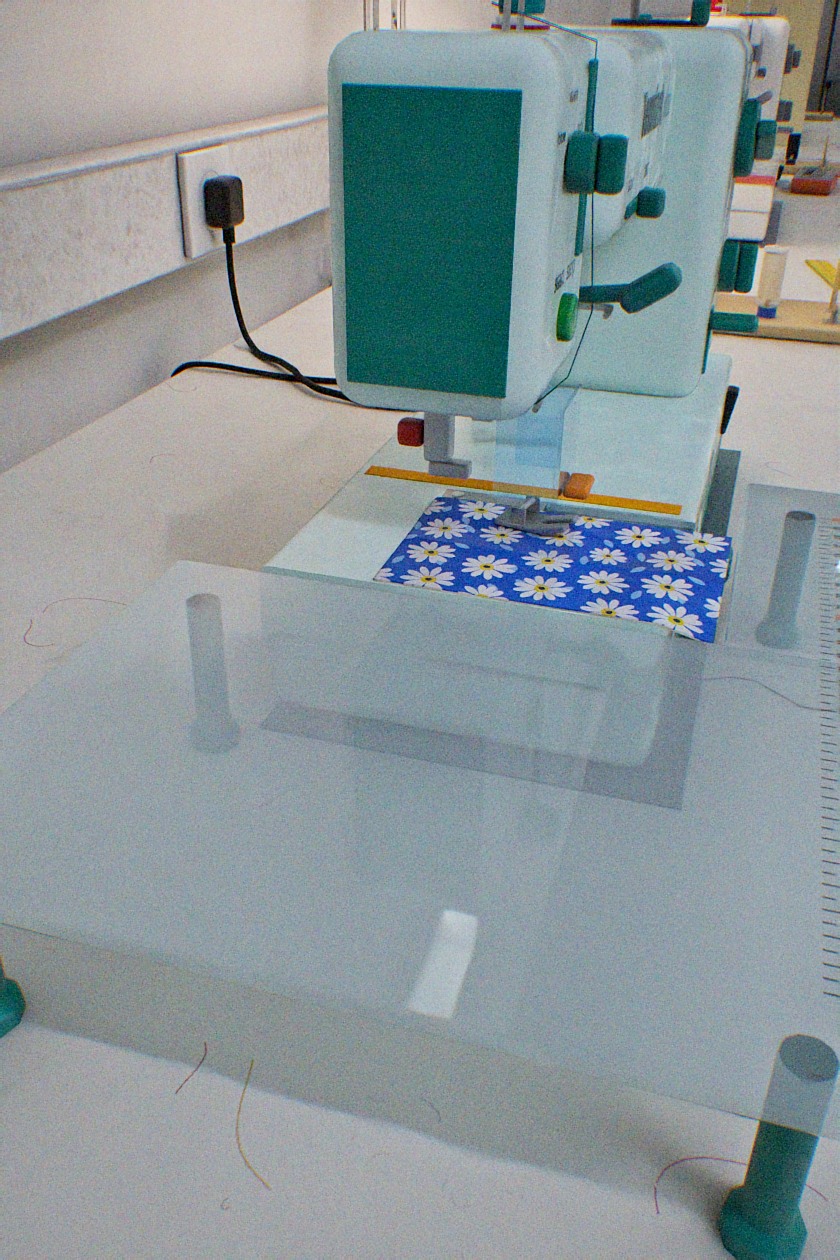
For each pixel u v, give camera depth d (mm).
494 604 439
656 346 653
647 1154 311
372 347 425
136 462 769
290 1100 325
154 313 1009
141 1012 352
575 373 675
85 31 848
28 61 791
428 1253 286
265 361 989
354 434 826
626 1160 310
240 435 820
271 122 1095
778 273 1129
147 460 773
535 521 496
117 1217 293
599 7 2849
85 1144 311
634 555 474
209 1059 337
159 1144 312
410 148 387
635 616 426
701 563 469
